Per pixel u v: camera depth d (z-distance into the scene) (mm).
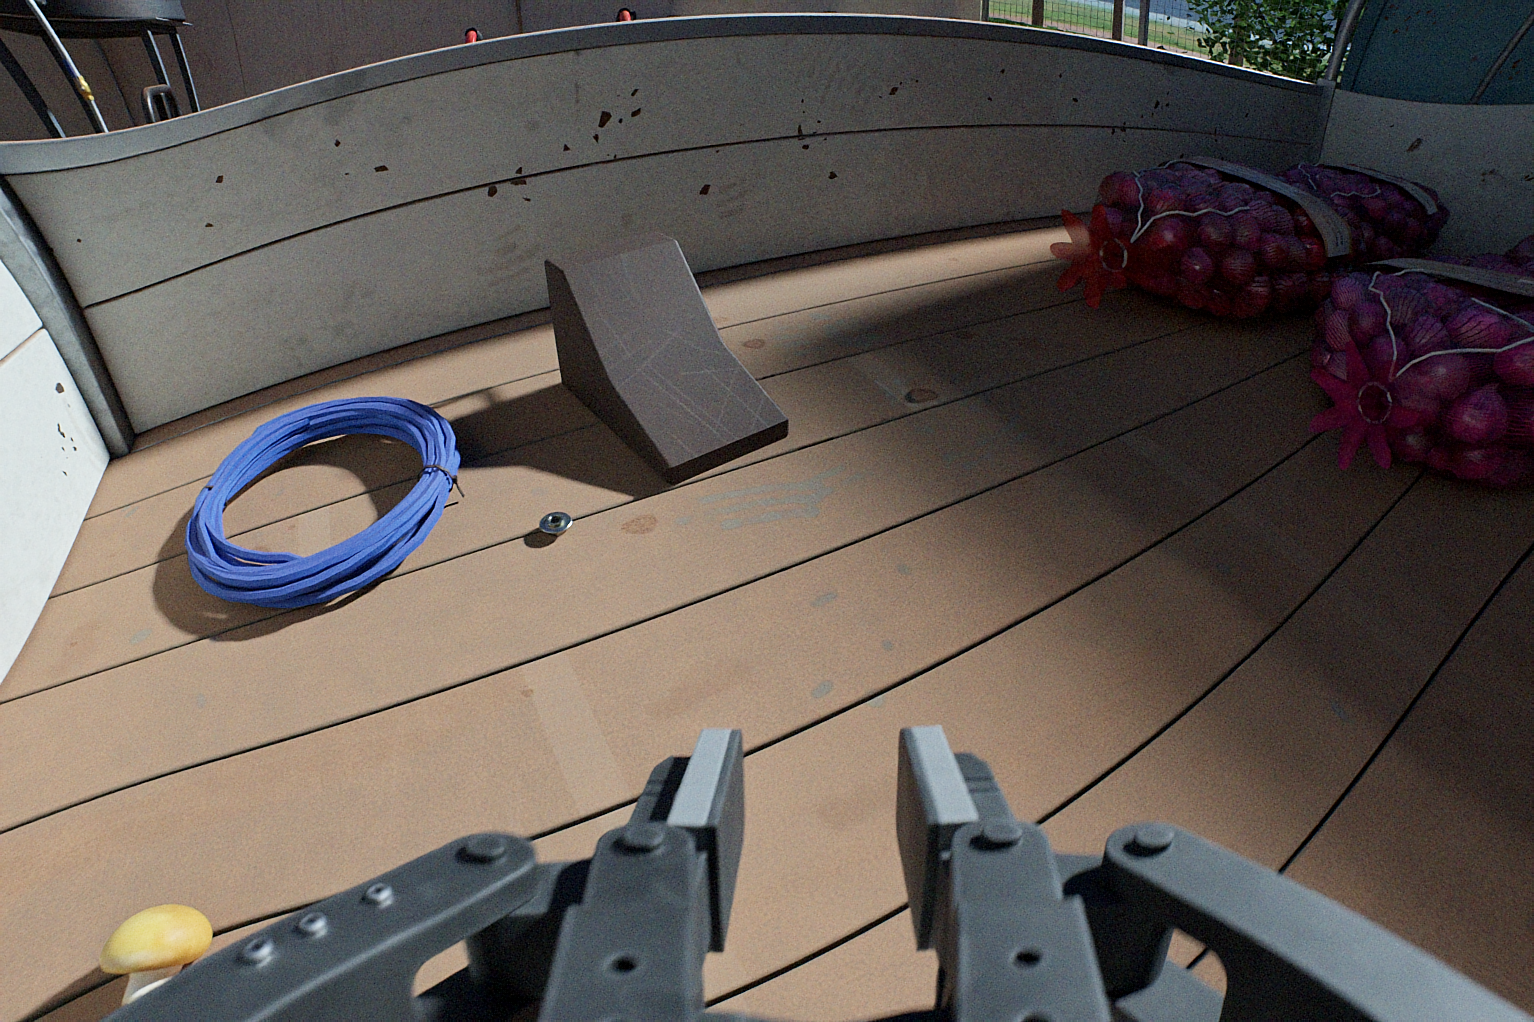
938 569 606
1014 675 515
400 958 61
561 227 974
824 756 467
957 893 72
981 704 496
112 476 721
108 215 653
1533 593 534
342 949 57
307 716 476
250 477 684
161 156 655
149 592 565
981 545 628
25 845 367
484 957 75
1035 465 721
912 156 1174
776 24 947
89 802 391
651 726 487
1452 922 325
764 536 642
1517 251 1047
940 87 1126
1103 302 1056
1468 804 378
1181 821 403
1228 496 679
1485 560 573
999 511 665
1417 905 332
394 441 767
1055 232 1322
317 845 392
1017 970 52
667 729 485
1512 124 1349
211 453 757
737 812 117
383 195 833
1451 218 1487
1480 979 305
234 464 665
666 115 957
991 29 1100
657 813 103
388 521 597
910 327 968
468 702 498
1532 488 673
